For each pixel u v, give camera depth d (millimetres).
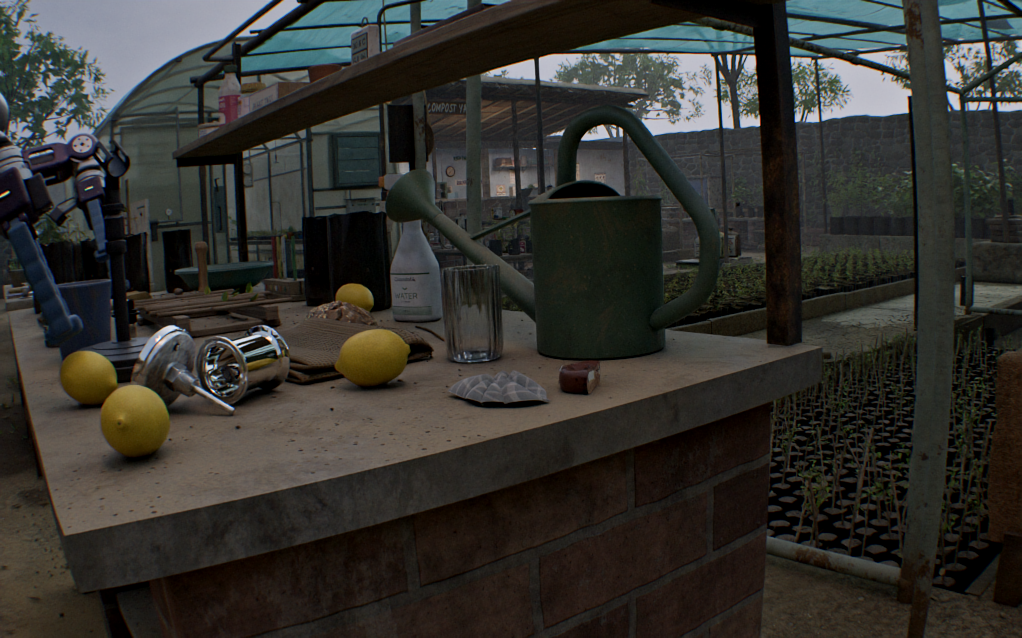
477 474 580
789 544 2008
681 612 806
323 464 533
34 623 1699
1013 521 1630
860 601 1788
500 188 22107
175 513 439
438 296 1219
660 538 772
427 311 1207
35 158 1211
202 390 675
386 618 580
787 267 859
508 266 993
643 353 862
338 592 553
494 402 691
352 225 1347
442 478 561
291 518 489
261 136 1849
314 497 499
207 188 7013
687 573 805
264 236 9664
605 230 833
